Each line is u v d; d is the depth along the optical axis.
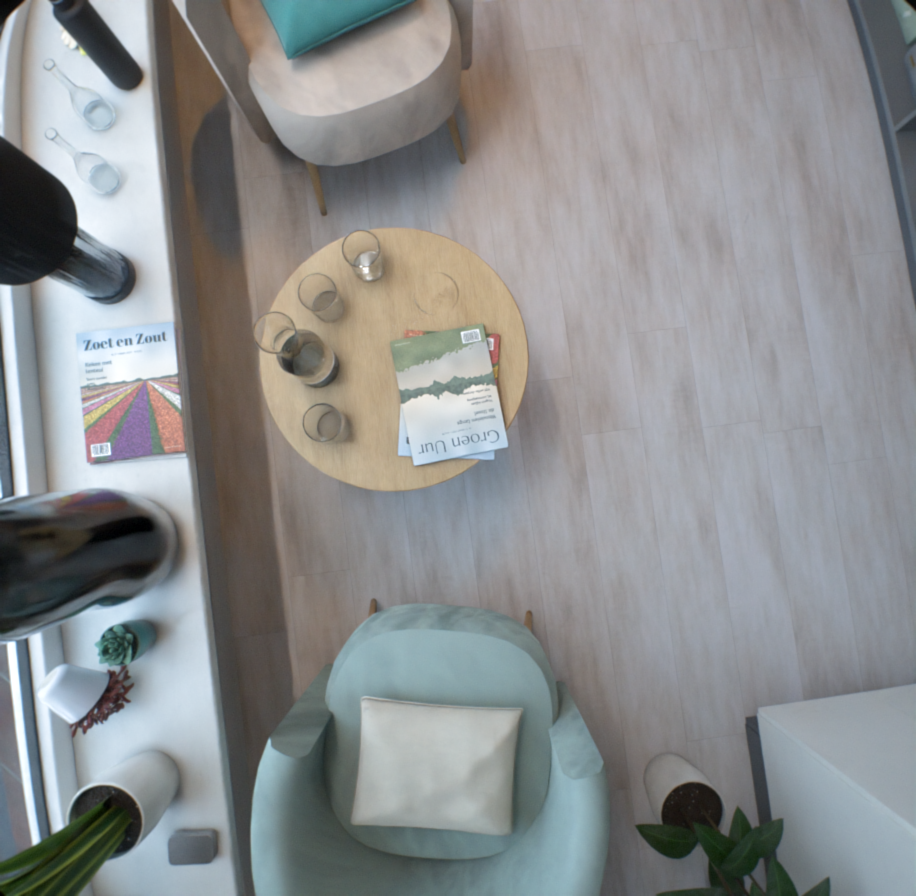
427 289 1.097
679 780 1.330
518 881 0.969
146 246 1.067
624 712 1.495
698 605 1.512
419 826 0.992
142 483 1.042
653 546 1.520
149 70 1.087
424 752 0.975
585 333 1.551
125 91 1.084
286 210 1.564
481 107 1.585
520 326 1.094
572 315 1.553
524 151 1.578
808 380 1.548
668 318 1.555
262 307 1.548
